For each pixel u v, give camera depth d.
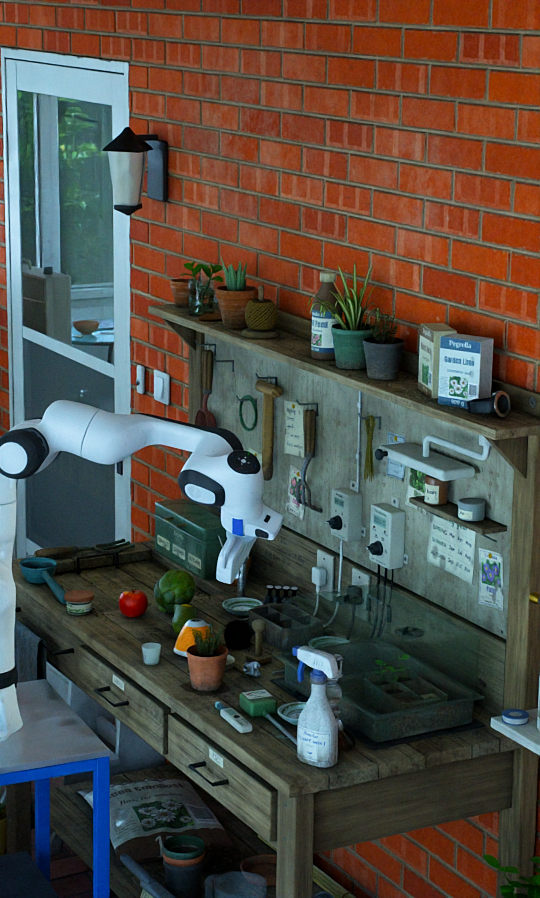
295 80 4.518
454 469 3.907
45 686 4.532
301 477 4.524
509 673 3.908
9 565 4.234
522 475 3.780
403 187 4.155
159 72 5.139
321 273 4.286
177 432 4.095
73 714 4.364
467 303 3.987
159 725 4.132
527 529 3.800
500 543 3.905
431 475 3.929
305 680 4.022
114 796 4.977
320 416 4.496
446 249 4.034
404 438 4.180
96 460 4.059
